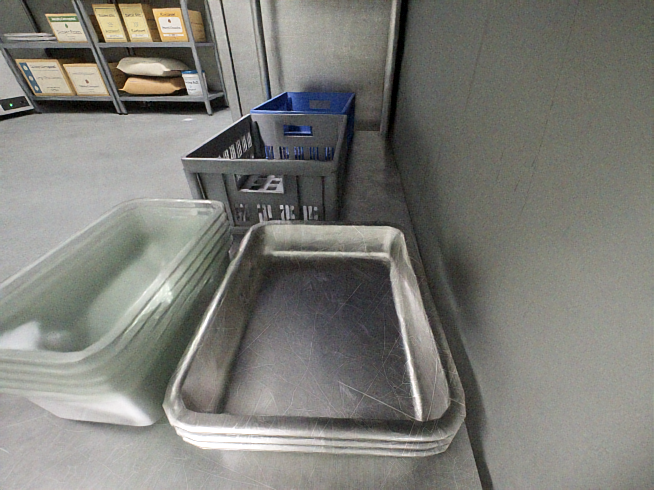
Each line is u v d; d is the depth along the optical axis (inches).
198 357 11.07
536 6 11.44
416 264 15.30
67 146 77.18
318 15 46.26
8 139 83.14
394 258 18.92
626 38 7.46
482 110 16.07
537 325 10.48
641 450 6.60
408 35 44.11
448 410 9.28
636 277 6.90
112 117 106.18
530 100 11.56
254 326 15.08
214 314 12.60
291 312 15.84
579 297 8.61
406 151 41.03
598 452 7.72
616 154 7.59
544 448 9.82
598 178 8.12
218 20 47.88
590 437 7.99
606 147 7.91
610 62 7.91
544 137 10.58
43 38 98.04
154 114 109.98
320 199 21.93
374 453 9.39
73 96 107.41
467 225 17.46
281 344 14.18
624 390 7.07
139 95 108.25
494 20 15.09
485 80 15.86
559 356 9.32
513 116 12.79
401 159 45.44
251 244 17.27
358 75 50.69
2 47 99.55
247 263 16.49
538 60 11.15
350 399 11.99
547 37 10.67
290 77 51.82
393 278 17.89
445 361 10.69
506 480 12.02
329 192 21.23
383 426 8.91
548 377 9.78
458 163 19.52
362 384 12.51
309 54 49.49
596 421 7.83
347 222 18.85
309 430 8.84
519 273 11.77
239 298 15.14
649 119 6.77
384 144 45.36
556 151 9.90
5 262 36.71
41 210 47.97
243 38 48.98
